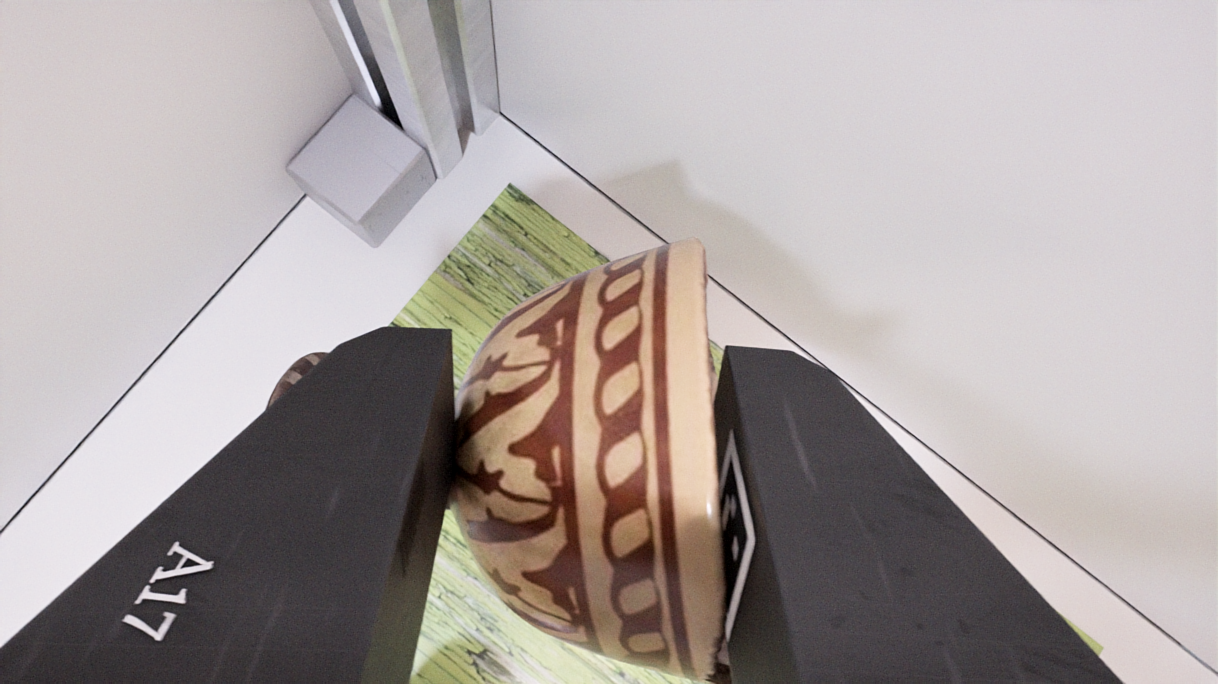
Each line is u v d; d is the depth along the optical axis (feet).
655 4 0.651
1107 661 1.092
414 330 0.378
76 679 0.228
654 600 0.349
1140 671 1.094
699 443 0.331
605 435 0.348
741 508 0.329
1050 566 1.103
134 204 0.786
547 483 0.358
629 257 0.426
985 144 0.533
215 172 0.869
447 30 0.855
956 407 0.932
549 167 1.122
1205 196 0.450
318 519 0.281
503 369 0.390
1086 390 0.709
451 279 1.084
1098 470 0.825
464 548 1.036
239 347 1.050
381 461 0.306
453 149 1.053
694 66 0.690
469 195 1.106
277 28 0.793
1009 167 0.536
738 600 0.325
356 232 1.042
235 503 0.285
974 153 0.547
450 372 0.384
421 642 1.015
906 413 1.059
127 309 0.902
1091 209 0.518
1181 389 0.616
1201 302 0.522
